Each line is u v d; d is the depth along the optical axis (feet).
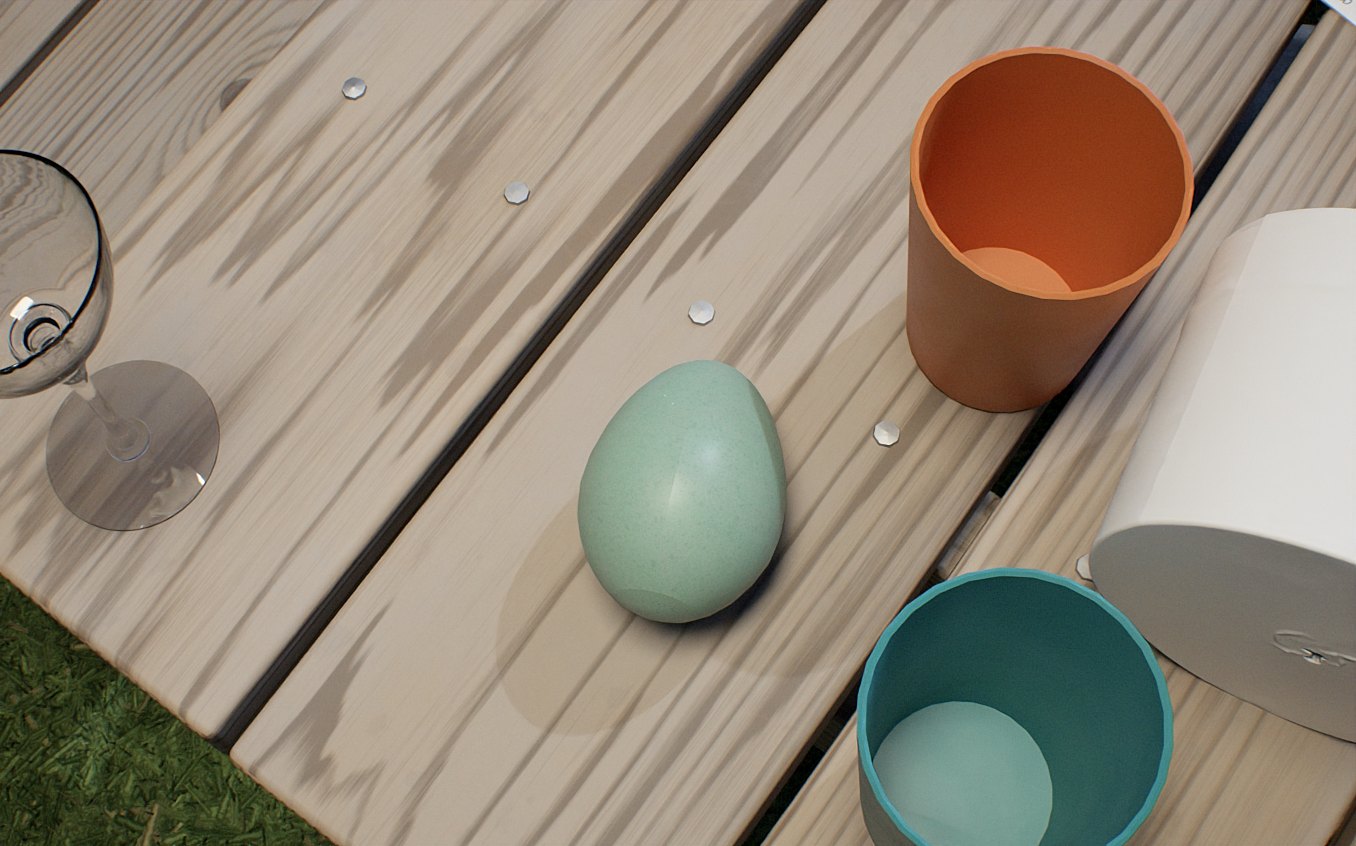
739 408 1.703
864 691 1.422
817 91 2.003
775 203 1.956
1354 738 1.702
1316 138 1.968
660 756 1.756
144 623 1.815
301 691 1.787
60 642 4.241
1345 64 2.000
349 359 1.908
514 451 1.868
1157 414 1.582
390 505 1.855
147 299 1.939
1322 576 1.414
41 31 3.145
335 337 1.917
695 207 1.957
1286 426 1.439
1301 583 1.445
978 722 1.748
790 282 1.924
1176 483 1.484
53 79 3.110
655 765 1.753
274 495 1.859
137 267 1.953
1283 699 1.702
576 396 1.886
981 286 1.561
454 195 1.971
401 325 1.920
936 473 1.847
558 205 1.963
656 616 1.693
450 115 2.005
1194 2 2.032
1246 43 2.012
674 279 1.929
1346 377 1.434
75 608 1.823
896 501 1.838
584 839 1.731
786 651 1.788
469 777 1.754
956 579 1.451
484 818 1.740
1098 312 1.585
